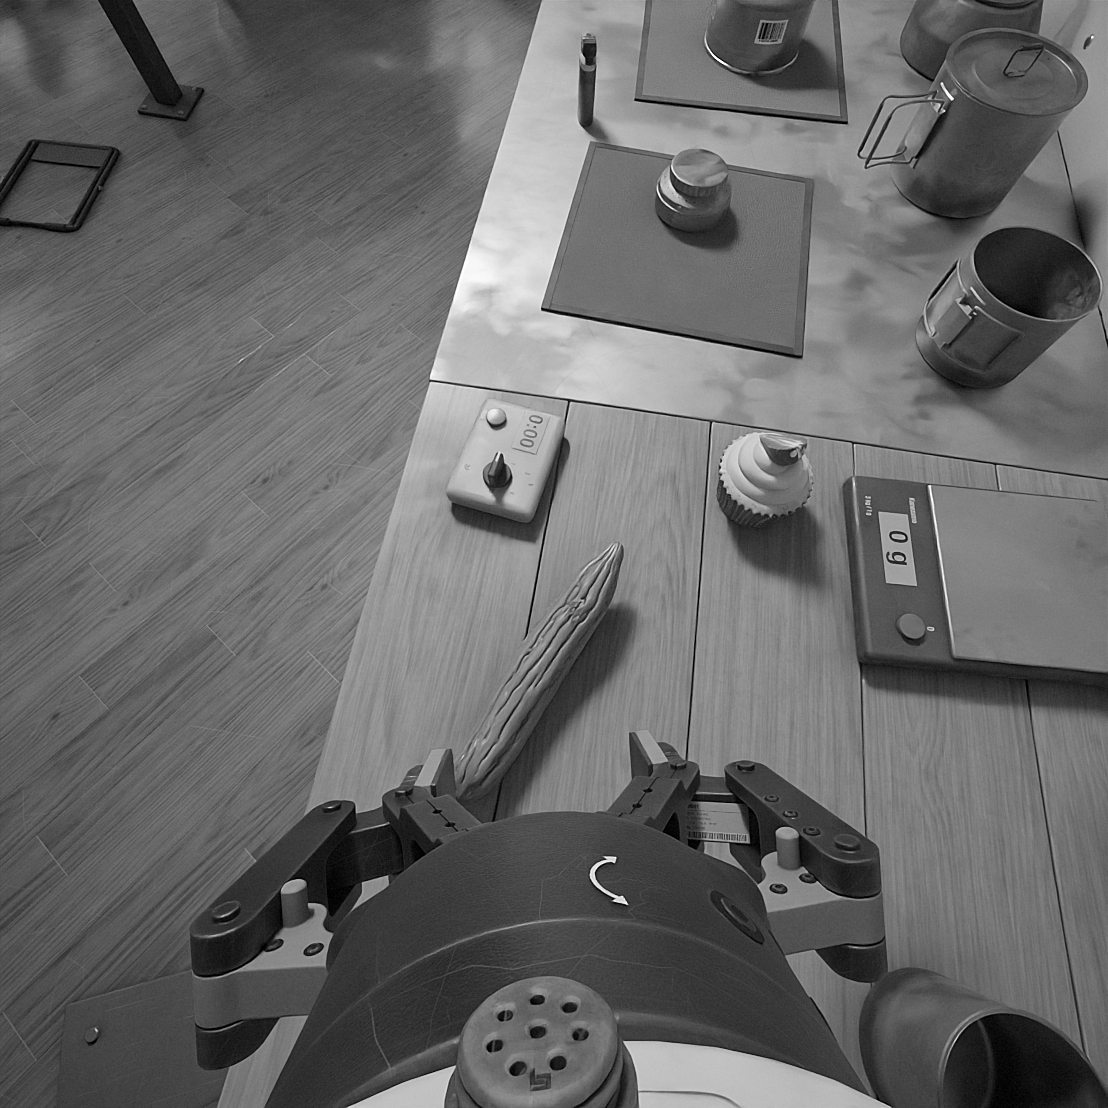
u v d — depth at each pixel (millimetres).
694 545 455
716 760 397
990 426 507
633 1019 53
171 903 1078
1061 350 542
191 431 1449
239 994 112
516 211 582
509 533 453
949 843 383
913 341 539
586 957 60
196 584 1304
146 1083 975
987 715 415
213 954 110
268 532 1357
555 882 74
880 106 544
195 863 1103
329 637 1272
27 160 1763
